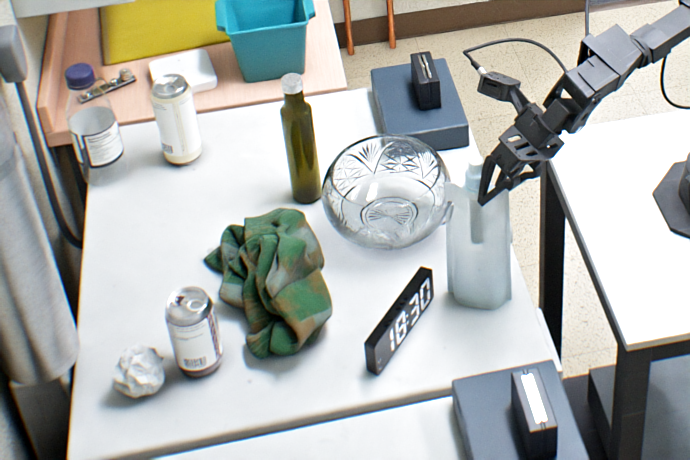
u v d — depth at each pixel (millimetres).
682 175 1833
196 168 1916
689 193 1782
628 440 1748
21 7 1938
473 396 1463
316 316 1567
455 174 1889
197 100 2103
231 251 1710
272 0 2198
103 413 1513
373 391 1533
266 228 1706
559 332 2257
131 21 2316
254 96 2109
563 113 1484
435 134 1915
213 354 1541
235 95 2113
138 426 1495
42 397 1545
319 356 1583
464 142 1939
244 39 2069
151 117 2067
